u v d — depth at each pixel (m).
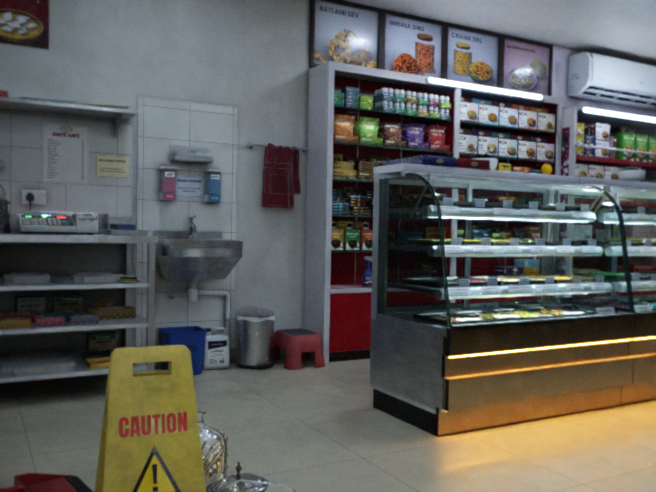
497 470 2.581
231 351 4.513
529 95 5.315
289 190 4.584
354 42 4.876
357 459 2.673
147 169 4.189
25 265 3.874
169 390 1.753
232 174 4.464
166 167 4.162
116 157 4.093
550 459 2.718
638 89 6.075
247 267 4.547
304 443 2.858
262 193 4.504
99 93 4.038
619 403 3.572
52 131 3.911
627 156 5.837
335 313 4.552
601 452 2.817
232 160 4.460
